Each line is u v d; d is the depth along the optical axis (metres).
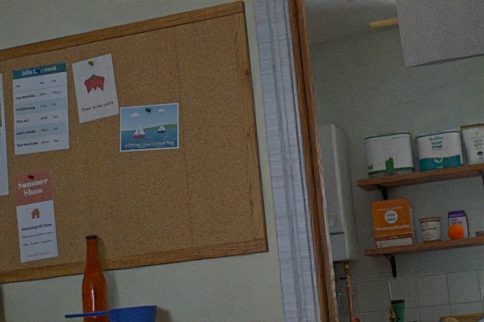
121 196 2.361
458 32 3.366
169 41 2.369
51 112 2.451
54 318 2.397
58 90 2.452
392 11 4.997
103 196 2.376
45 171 2.436
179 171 2.319
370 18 5.077
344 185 5.103
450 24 3.377
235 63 2.306
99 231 2.368
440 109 5.170
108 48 2.421
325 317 2.204
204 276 2.284
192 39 2.350
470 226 5.048
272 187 2.238
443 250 5.077
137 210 2.342
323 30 5.207
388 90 5.273
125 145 2.373
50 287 2.411
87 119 2.415
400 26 3.436
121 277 2.352
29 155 2.457
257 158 2.257
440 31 3.388
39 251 2.414
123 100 2.390
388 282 5.143
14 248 2.438
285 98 2.256
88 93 2.423
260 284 2.238
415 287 5.094
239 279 2.256
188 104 2.333
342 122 5.334
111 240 2.355
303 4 2.359
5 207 2.461
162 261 2.300
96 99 2.414
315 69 5.420
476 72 5.133
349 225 5.082
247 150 2.265
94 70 2.425
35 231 2.424
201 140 2.311
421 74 5.225
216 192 2.283
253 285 2.243
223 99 2.305
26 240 2.430
